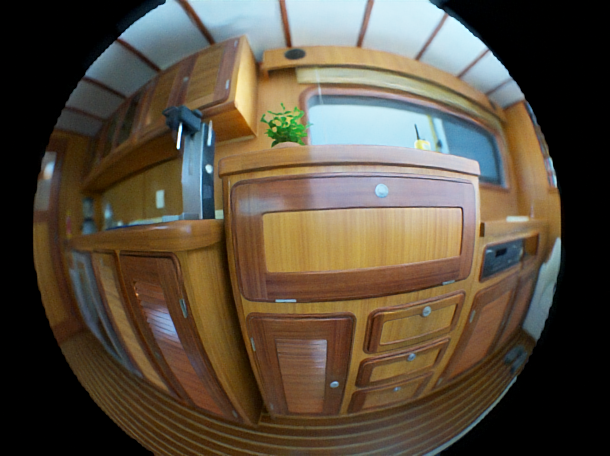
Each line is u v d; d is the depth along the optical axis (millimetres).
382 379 339
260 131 741
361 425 340
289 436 326
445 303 300
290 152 292
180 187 809
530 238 306
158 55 354
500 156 601
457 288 303
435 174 284
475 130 626
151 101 471
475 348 307
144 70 401
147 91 471
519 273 252
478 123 576
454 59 324
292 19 373
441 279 296
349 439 281
